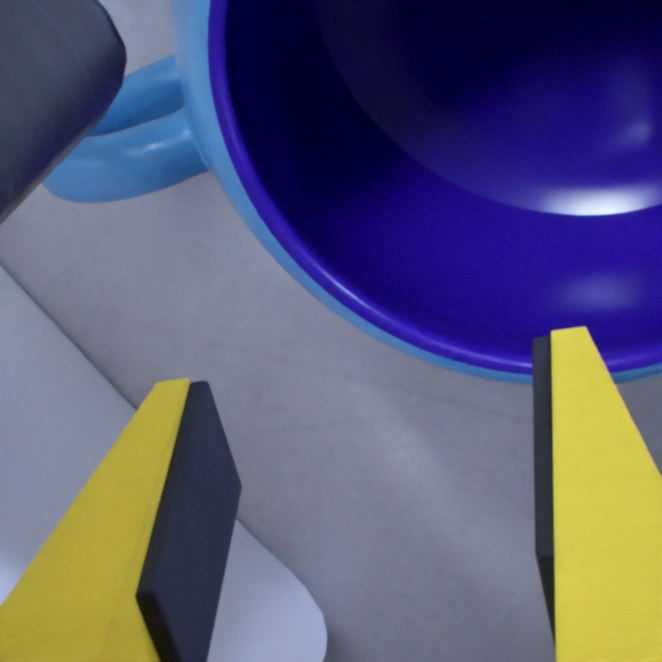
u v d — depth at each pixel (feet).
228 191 0.768
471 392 1.018
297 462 1.064
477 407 1.022
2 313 1.008
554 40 0.895
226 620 1.019
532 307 0.877
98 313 1.046
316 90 0.906
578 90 0.905
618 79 0.898
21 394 0.986
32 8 0.338
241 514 1.090
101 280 1.035
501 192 0.928
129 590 0.497
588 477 0.489
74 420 1.009
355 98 0.917
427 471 1.049
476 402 1.021
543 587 0.486
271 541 1.094
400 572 1.085
